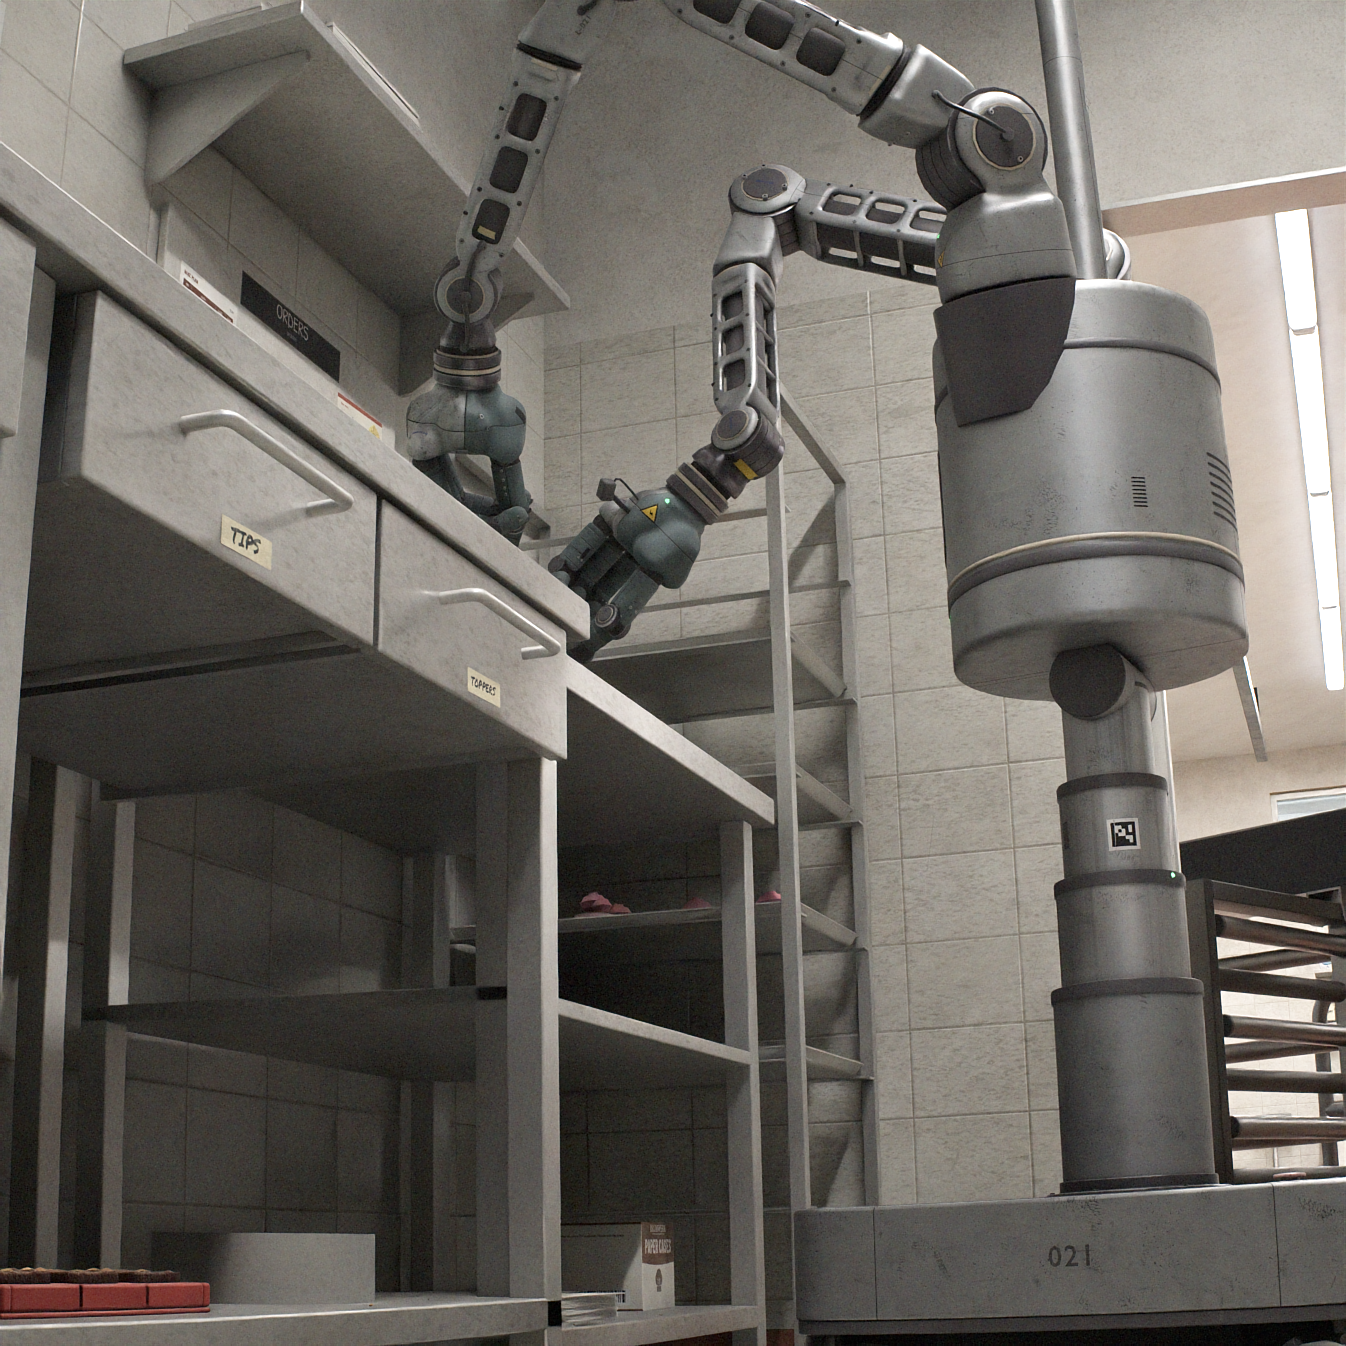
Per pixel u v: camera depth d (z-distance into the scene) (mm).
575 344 3952
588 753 2507
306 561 1501
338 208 2972
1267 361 6397
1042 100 3743
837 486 3623
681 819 2897
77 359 1258
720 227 3911
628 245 3973
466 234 2305
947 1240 1922
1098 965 2116
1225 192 3569
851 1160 3326
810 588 3571
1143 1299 1811
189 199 2715
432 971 3016
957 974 3351
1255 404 6734
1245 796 11603
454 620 1748
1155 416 2186
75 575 1449
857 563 3617
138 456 1294
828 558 3640
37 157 2371
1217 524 2191
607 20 2206
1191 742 11351
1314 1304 1732
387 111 2717
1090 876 2144
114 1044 2205
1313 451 6977
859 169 3839
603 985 3566
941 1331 1902
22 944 2123
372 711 1828
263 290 2857
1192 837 11649
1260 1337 1826
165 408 1332
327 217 2997
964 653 2238
